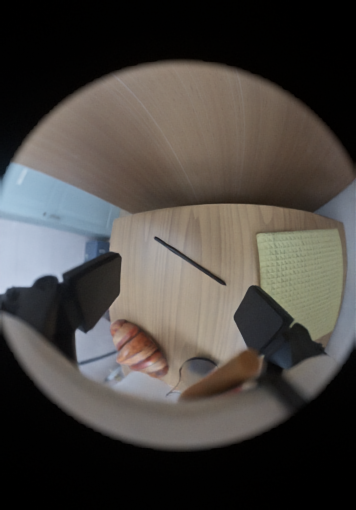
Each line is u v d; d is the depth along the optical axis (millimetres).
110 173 142
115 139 77
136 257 189
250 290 66
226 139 81
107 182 165
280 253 104
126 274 195
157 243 176
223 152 103
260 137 62
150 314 172
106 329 1164
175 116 57
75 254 1204
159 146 101
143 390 118
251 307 59
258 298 56
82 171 114
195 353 141
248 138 70
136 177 164
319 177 59
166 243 165
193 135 83
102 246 1236
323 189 72
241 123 53
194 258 154
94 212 1081
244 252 132
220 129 69
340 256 56
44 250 733
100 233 1228
